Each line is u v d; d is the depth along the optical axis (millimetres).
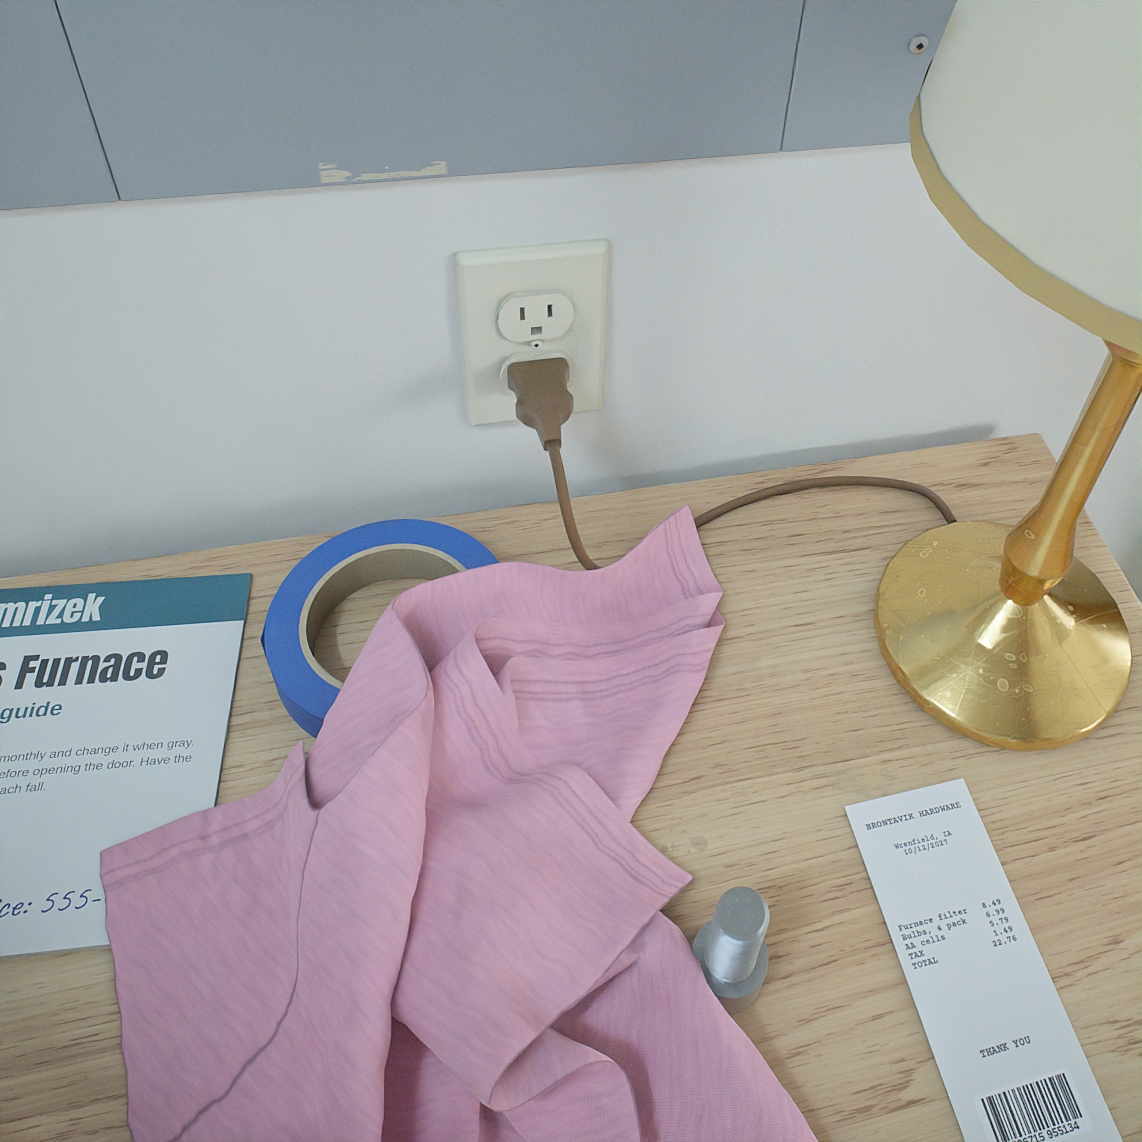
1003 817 524
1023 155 331
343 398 563
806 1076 444
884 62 498
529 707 528
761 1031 453
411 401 576
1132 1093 449
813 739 543
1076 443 487
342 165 468
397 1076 430
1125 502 816
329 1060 406
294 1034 432
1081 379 701
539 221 517
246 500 596
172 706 525
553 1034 420
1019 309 641
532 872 457
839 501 647
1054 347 672
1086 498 508
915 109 397
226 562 584
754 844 505
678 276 561
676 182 521
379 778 459
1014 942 484
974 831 517
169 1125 414
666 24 459
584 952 438
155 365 521
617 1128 407
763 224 551
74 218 460
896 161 544
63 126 428
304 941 437
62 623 549
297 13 420
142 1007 439
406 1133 415
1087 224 321
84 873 471
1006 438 692
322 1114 402
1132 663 588
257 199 474
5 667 531
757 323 597
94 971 448
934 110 374
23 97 417
